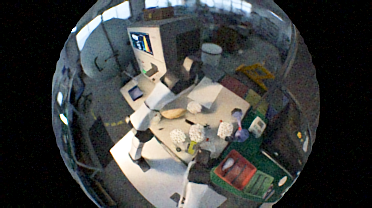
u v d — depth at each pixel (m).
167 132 0.724
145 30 0.469
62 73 0.993
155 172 0.566
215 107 0.823
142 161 0.589
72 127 1.269
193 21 0.516
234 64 2.356
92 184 0.619
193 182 0.270
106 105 1.791
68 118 0.787
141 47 0.649
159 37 0.447
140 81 1.017
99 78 0.968
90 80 2.414
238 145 0.643
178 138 0.624
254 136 0.664
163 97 0.333
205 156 0.344
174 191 0.490
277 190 0.253
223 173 0.541
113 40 0.735
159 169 0.580
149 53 0.632
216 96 0.877
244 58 2.563
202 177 0.275
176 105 0.844
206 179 0.268
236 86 1.218
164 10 0.437
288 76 0.365
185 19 0.464
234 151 0.581
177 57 0.642
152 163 0.601
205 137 0.696
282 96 1.784
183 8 5.317
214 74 1.337
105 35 0.631
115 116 1.647
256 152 0.591
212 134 0.705
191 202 0.193
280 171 0.409
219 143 0.666
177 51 0.605
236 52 2.736
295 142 0.276
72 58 1.910
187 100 0.867
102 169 1.045
